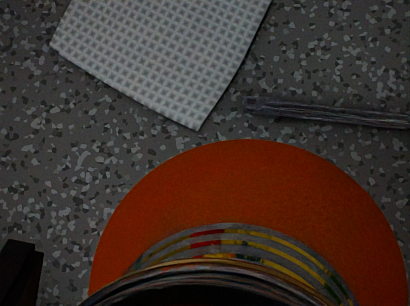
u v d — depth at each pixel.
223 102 0.444
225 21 0.451
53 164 0.440
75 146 0.441
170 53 0.448
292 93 0.444
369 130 0.438
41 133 0.444
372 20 0.452
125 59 0.448
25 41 0.456
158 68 0.446
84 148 0.441
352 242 0.270
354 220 0.280
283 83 0.445
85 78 0.450
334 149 0.436
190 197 0.272
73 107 0.447
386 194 0.429
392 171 0.432
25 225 0.433
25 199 0.436
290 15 0.454
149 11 0.454
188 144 0.439
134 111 0.445
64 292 0.424
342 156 0.435
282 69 0.447
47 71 0.452
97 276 0.284
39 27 0.458
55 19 0.459
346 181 0.298
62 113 0.446
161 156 0.438
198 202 0.267
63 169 0.439
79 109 0.446
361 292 0.258
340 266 0.256
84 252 0.428
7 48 0.456
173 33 0.450
